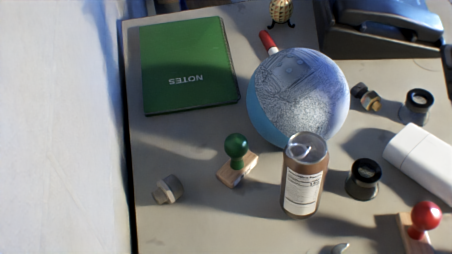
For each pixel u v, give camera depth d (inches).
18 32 12.40
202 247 23.56
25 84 12.22
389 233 23.49
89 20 23.65
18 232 10.08
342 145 26.98
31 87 12.67
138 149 27.59
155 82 30.28
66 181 14.47
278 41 32.77
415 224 21.23
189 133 28.13
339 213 24.32
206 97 29.23
